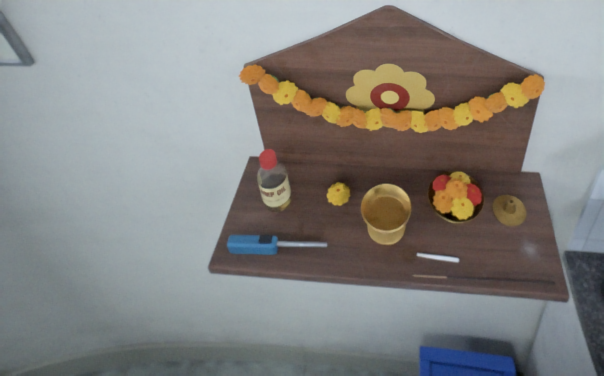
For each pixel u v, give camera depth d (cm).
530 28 70.8
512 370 124.4
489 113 75.4
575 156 86.8
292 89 77.6
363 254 77.1
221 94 85.0
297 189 87.7
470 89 77.6
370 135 86.5
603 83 75.9
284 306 135.5
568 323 103.2
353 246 78.3
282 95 76.9
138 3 74.3
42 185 107.3
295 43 76.5
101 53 81.5
